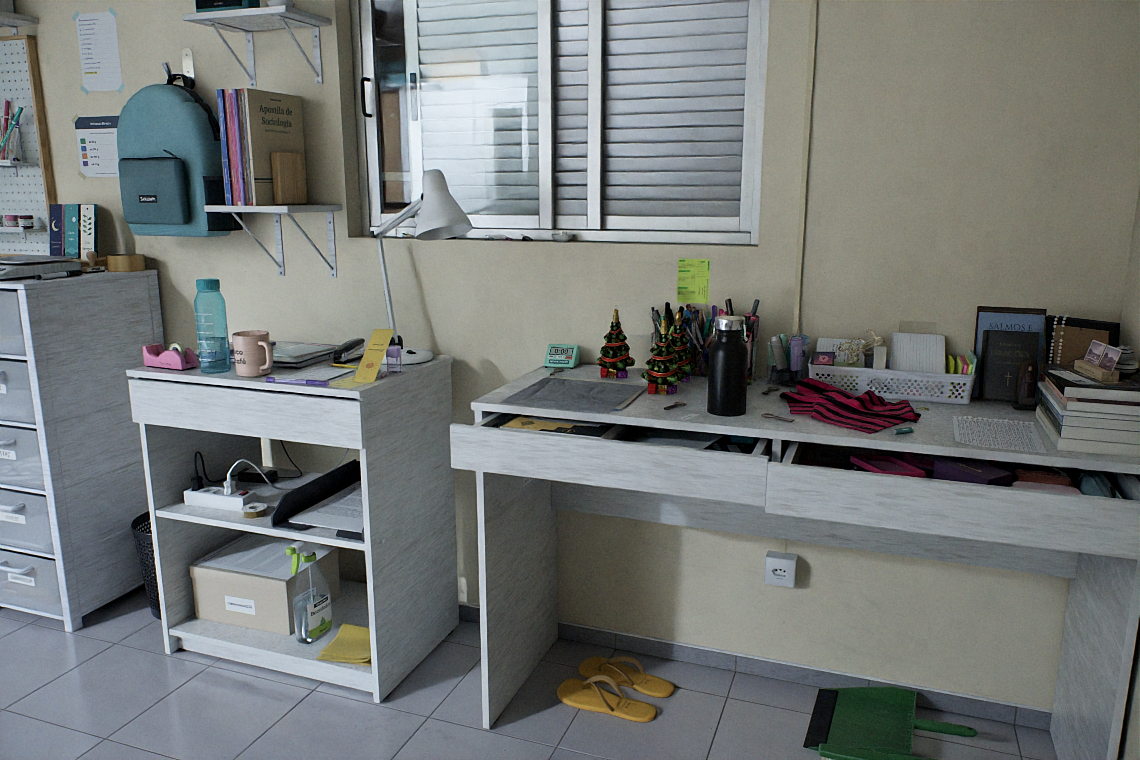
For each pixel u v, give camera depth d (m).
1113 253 1.687
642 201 2.104
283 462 2.514
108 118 2.476
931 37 1.719
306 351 2.137
